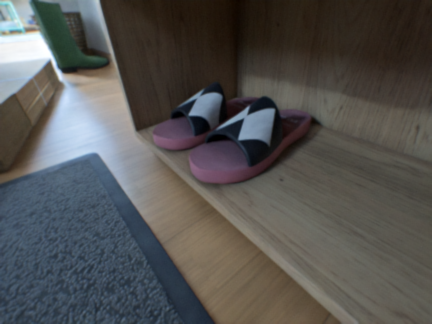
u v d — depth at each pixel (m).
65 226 0.334
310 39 0.411
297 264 0.216
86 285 0.259
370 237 0.237
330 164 0.347
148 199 0.382
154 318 0.228
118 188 0.404
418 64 0.310
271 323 0.225
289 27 0.434
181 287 0.254
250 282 0.259
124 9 0.375
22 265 0.284
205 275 0.268
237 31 0.538
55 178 0.435
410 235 0.237
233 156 0.338
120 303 0.242
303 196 0.292
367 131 0.395
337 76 0.399
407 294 0.189
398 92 0.340
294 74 0.464
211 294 0.250
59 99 0.872
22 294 0.254
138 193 0.396
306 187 0.306
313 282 0.201
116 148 0.533
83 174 0.442
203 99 0.417
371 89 0.366
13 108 0.571
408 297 0.188
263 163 0.328
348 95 0.397
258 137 0.320
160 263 0.280
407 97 0.334
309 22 0.401
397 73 0.332
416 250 0.222
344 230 0.246
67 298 0.248
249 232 0.255
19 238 0.319
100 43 1.569
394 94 0.345
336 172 0.330
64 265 0.281
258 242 0.247
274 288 0.253
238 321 0.228
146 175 0.439
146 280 0.261
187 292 0.249
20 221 0.346
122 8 0.372
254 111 0.342
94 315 0.233
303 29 0.414
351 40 0.361
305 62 0.435
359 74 0.371
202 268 0.276
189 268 0.277
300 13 0.407
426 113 0.324
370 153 0.368
